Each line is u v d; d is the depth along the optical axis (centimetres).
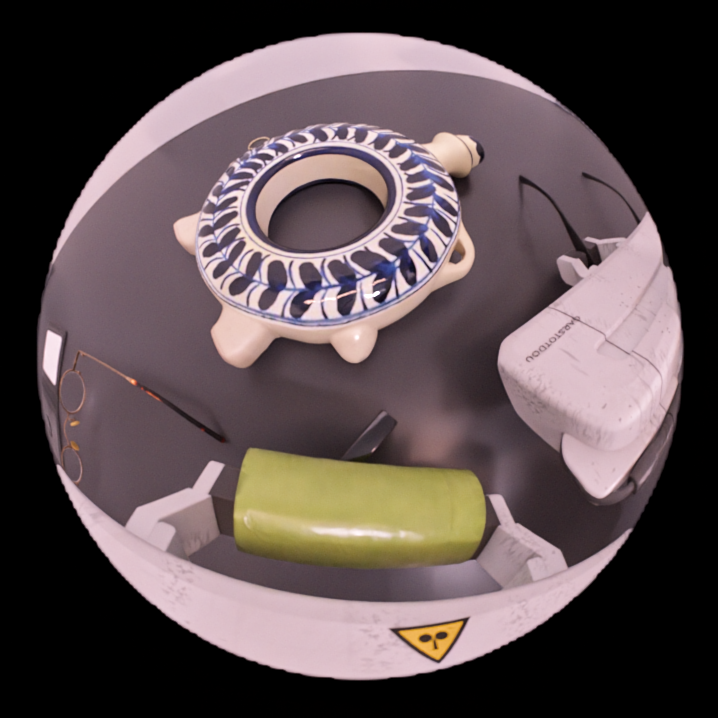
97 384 17.7
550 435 10.0
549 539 14.2
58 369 18.0
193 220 16.4
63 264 21.7
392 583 14.4
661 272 7.6
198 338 17.9
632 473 5.5
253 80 20.8
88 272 20.3
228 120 23.1
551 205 19.0
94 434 16.9
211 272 14.8
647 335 6.9
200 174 21.2
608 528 13.5
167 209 20.6
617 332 8.5
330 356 17.3
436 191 14.9
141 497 15.9
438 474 8.1
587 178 19.6
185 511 6.6
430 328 17.3
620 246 11.1
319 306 14.0
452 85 23.3
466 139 16.5
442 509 7.1
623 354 7.7
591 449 7.4
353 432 16.4
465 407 16.4
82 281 20.2
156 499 15.8
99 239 21.1
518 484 15.2
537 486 15.1
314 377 17.1
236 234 14.8
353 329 14.4
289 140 16.2
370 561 6.7
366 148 15.9
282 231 19.2
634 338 7.6
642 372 6.3
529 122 21.7
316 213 19.3
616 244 12.5
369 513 6.8
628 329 8.1
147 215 20.8
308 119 21.9
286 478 7.0
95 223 22.0
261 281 14.1
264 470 7.0
